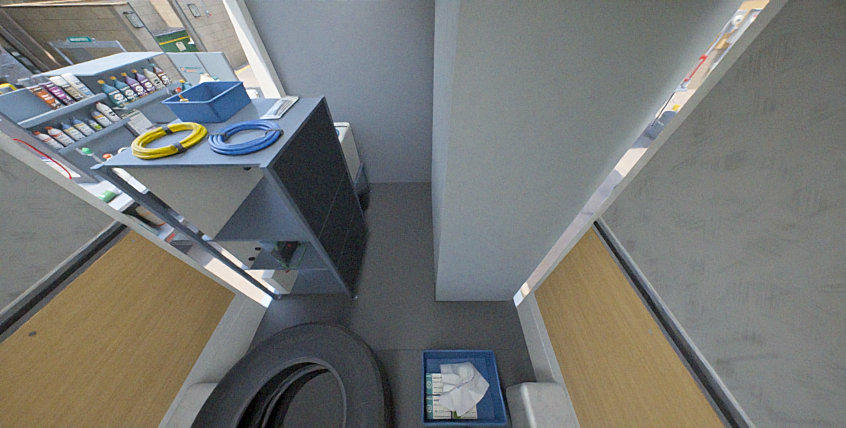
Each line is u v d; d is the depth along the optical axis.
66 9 4.770
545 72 0.497
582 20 0.430
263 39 1.496
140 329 0.844
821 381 0.336
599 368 0.779
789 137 0.360
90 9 4.770
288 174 0.834
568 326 0.949
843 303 0.316
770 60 0.378
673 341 0.534
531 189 0.762
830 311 0.327
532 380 1.244
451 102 0.552
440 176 0.963
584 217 2.876
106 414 0.754
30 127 1.752
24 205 0.596
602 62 0.482
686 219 0.507
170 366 0.946
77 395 0.690
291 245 1.261
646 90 0.525
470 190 0.765
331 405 1.181
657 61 0.481
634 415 0.647
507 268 1.192
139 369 0.841
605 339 0.749
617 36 0.449
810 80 0.339
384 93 1.753
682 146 0.511
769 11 0.379
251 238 1.061
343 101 1.798
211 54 3.017
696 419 0.495
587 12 0.421
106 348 0.753
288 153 0.835
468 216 0.869
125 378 0.802
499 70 0.494
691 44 0.459
